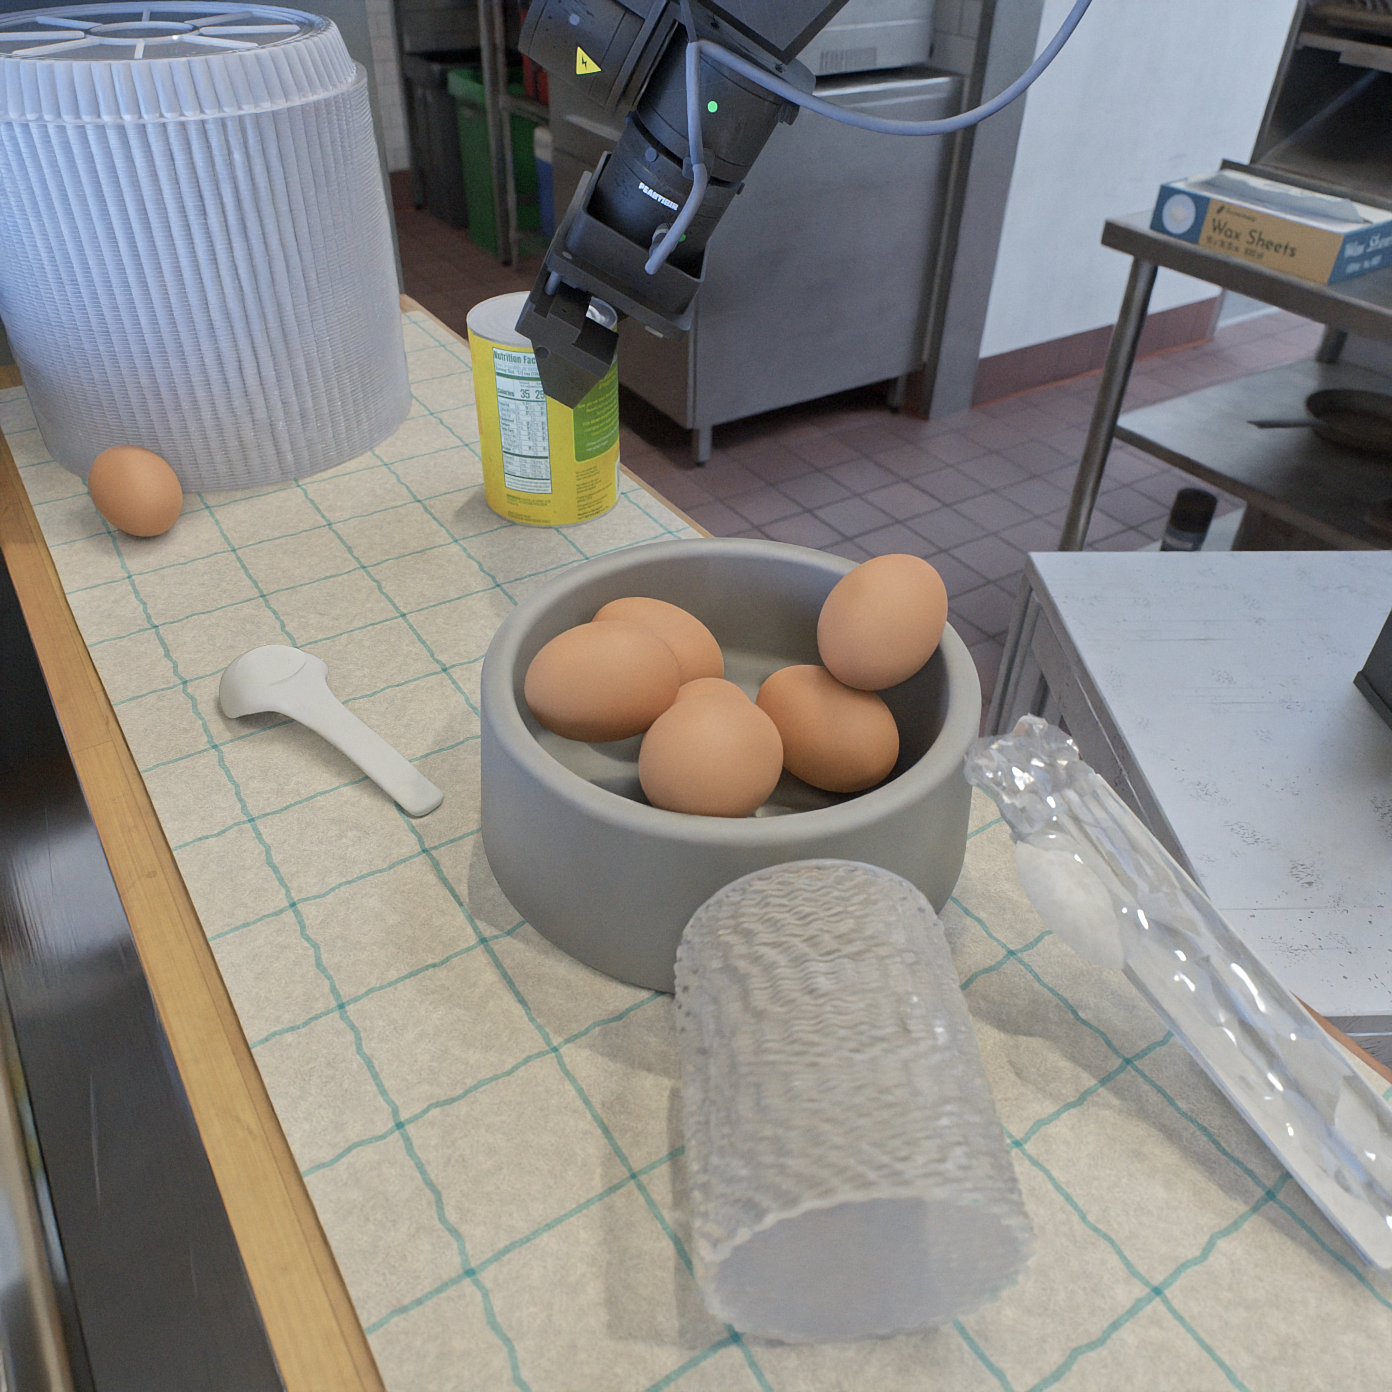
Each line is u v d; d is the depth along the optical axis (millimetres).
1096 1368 291
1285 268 1461
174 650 522
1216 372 3556
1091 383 3470
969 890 417
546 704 378
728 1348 293
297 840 430
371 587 566
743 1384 286
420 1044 362
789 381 2952
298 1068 354
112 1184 326
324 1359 292
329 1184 325
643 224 514
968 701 388
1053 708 845
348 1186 325
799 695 408
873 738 401
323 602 555
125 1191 324
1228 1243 317
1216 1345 296
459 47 4513
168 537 600
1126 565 793
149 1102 346
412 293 3963
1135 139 3080
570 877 366
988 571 2614
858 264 2868
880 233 2853
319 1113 342
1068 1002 379
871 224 2823
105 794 452
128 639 528
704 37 467
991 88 2722
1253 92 3238
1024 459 3061
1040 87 2803
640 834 341
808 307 2855
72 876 416
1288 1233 319
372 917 402
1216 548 2185
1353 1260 314
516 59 4287
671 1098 349
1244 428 1880
